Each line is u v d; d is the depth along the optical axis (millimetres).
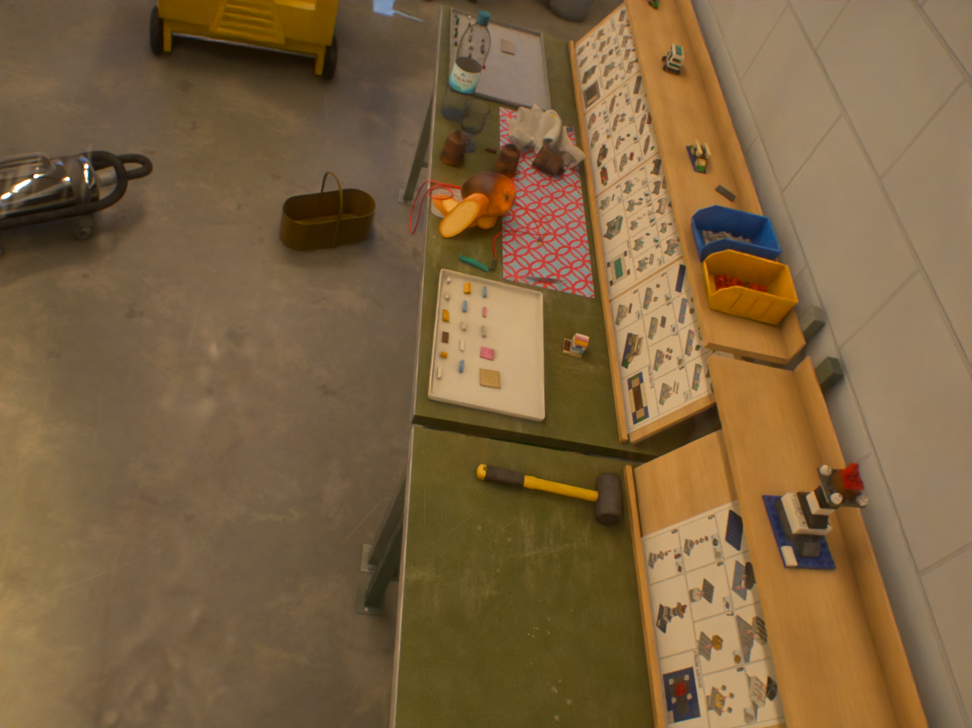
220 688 2062
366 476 2569
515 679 1421
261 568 2287
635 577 1621
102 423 2414
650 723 1442
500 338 1912
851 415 1397
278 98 3618
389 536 2237
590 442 1802
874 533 1291
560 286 2090
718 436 1651
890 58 1460
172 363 2614
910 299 1307
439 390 1764
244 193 3186
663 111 2000
